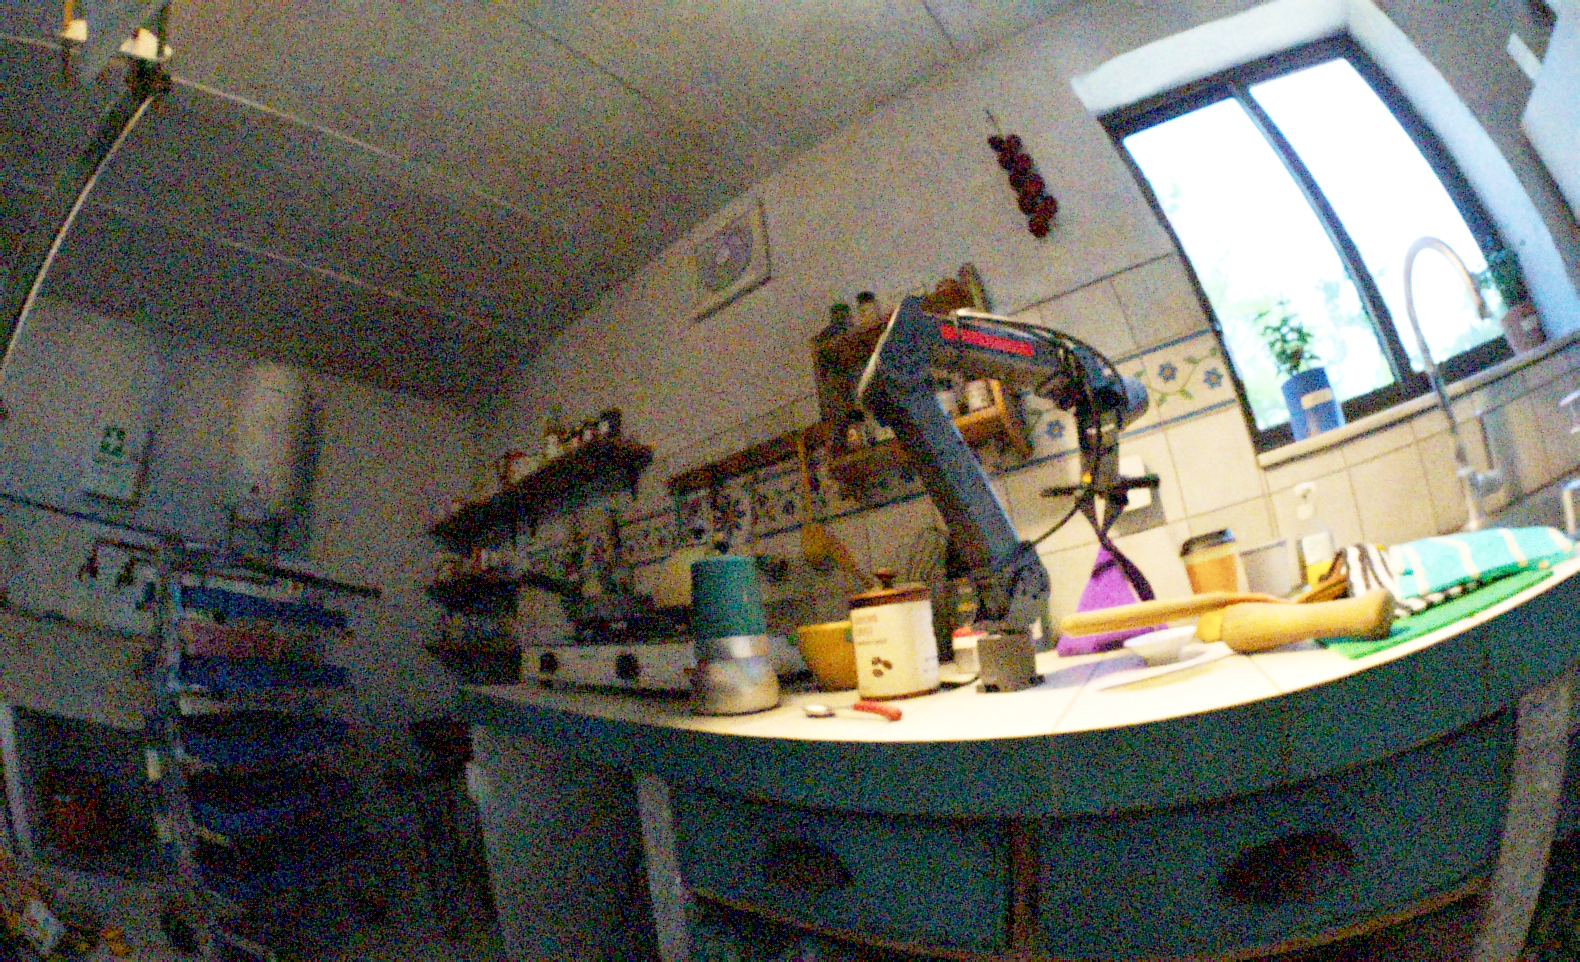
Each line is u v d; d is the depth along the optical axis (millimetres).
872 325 1044
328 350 2043
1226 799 222
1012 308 992
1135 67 875
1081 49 922
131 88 446
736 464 1374
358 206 1336
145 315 1343
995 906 300
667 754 511
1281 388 670
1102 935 240
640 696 822
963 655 682
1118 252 853
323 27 740
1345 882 135
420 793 2025
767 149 1447
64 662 646
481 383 2607
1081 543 825
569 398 2115
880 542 1089
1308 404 606
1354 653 184
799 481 1257
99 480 1096
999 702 430
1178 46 783
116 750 905
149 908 490
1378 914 102
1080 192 914
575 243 1741
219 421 1722
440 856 1708
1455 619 130
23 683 464
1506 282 296
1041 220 926
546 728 678
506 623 2195
